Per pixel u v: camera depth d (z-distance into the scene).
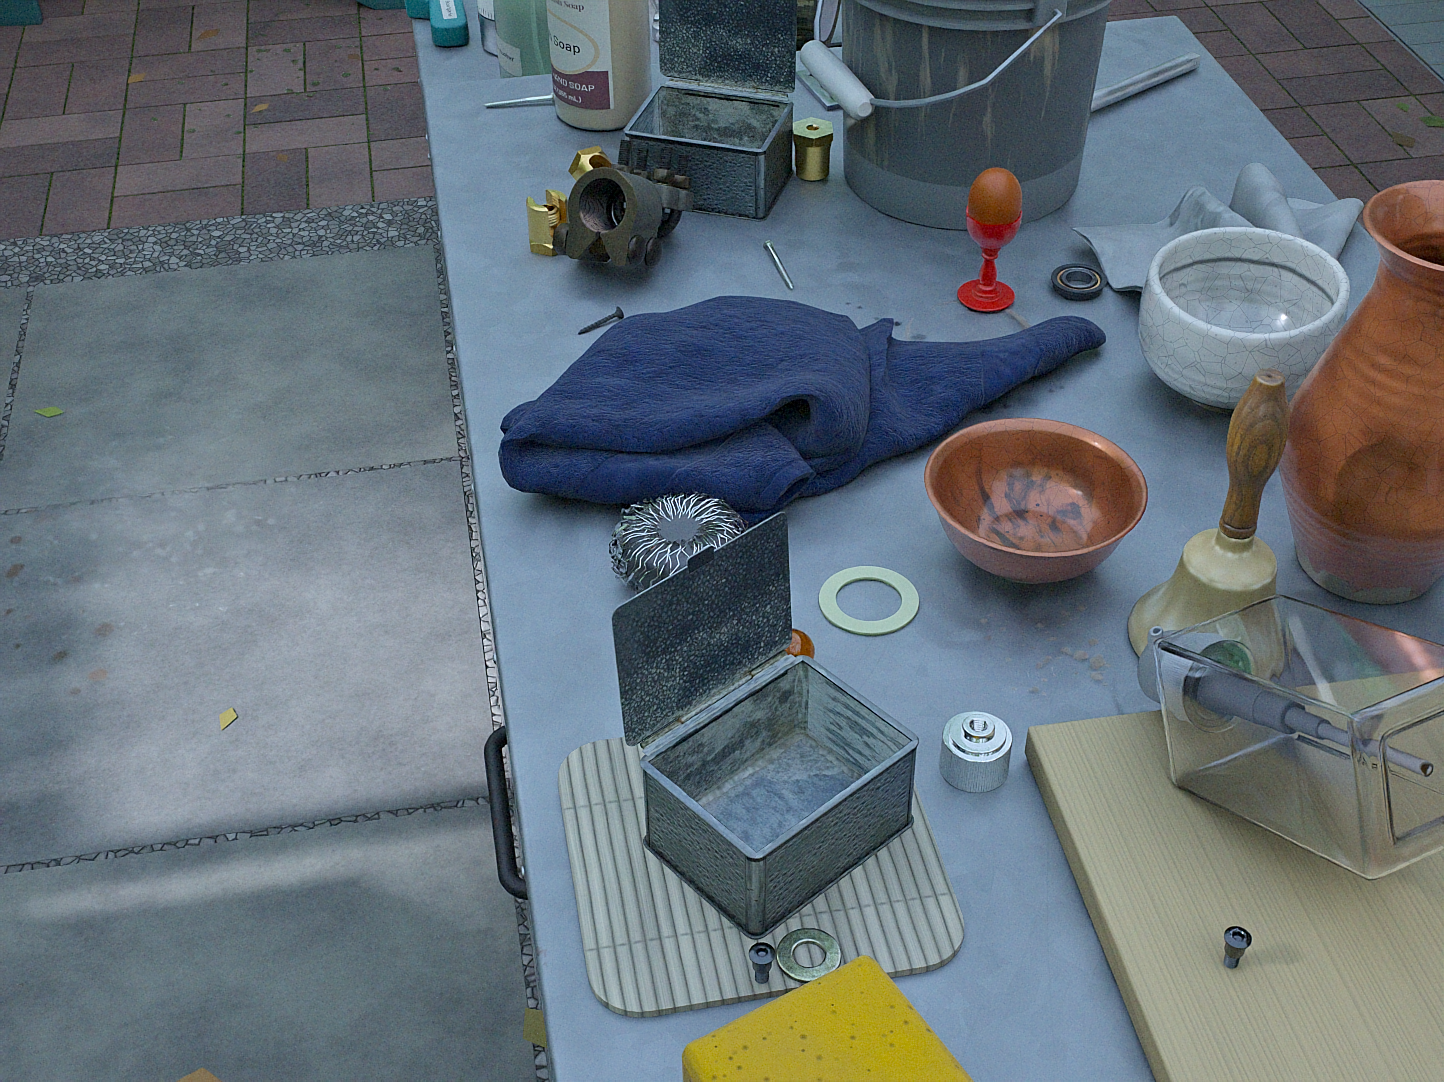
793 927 0.772
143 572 2.263
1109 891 0.764
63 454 2.449
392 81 3.276
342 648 2.155
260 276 2.783
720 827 0.746
